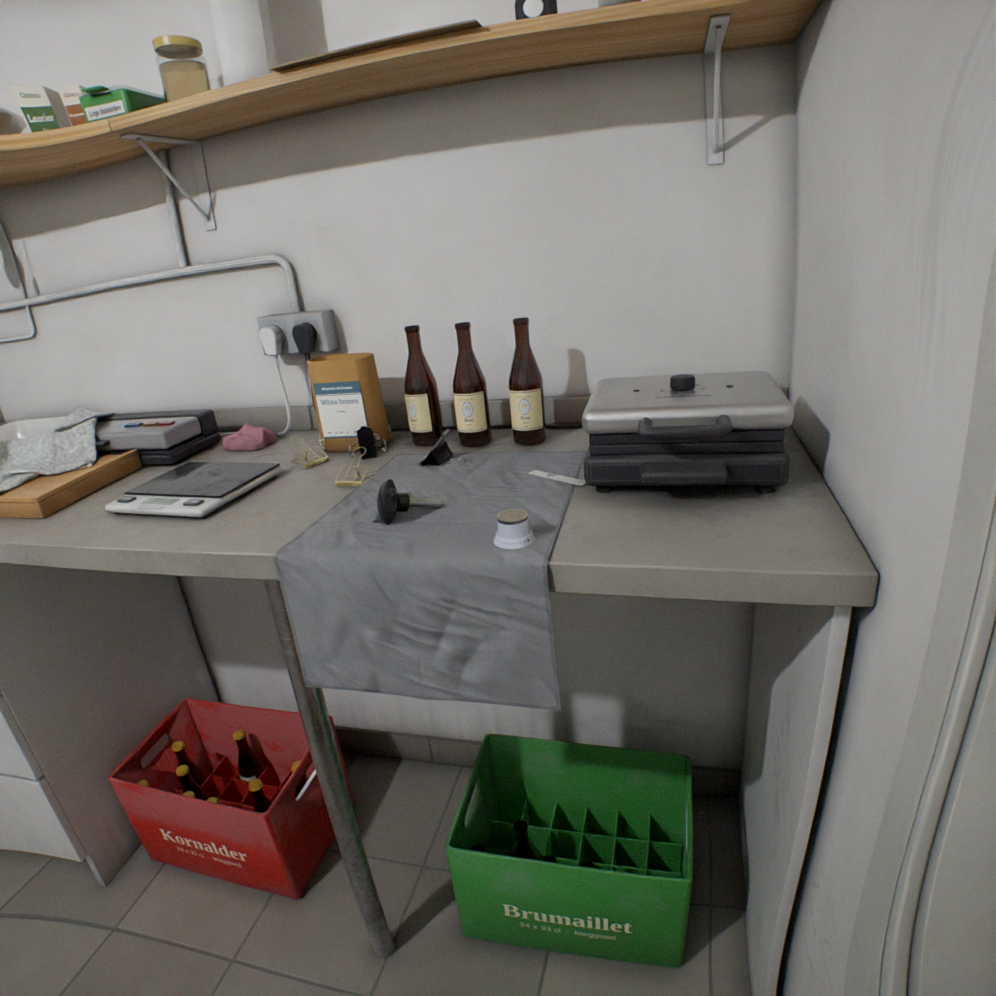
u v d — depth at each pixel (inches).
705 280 40.50
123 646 55.47
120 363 54.45
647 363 43.42
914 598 19.58
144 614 58.02
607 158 39.10
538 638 27.52
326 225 45.18
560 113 38.71
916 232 18.59
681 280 40.85
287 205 45.29
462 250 43.53
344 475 39.74
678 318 41.80
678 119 37.21
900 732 20.13
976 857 16.24
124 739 55.05
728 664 51.16
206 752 62.56
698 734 54.62
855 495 26.55
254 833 47.45
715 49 30.84
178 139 42.46
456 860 42.50
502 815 55.30
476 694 29.65
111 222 49.26
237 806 55.95
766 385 31.88
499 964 43.92
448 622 28.41
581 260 41.88
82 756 50.29
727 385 32.40
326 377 42.63
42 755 46.53
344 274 46.29
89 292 51.75
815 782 28.69
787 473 29.65
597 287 42.29
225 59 36.38
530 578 26.45
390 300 46.20
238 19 35.33
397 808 58.64
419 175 42.28
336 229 45.12
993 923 16.93
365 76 34.83
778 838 34.75
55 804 47.52
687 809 43.90
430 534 29.90
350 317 47.49
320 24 39.67
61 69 45.23
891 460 22.00
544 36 30.70
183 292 50.16
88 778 50.72
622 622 52.09
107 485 42.92
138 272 50.46
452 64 34.53
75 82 45.32
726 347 41.77
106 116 38.70
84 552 33.14
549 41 31.66
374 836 55.90
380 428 44.12
